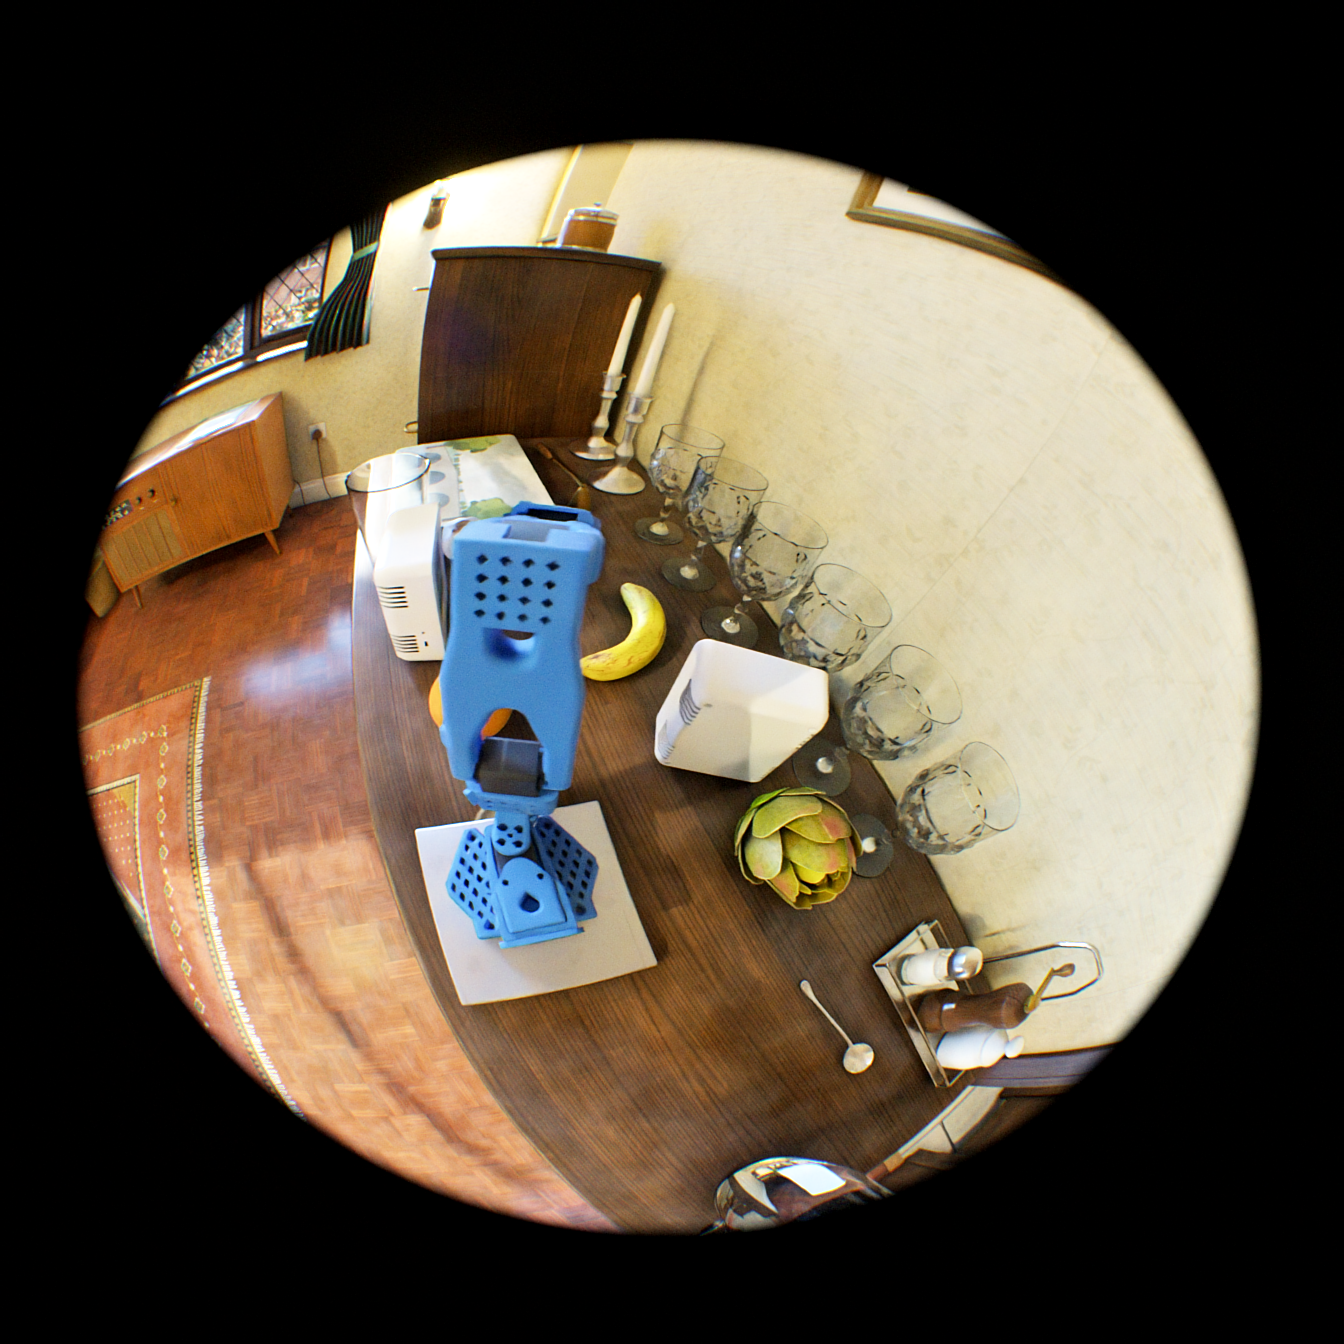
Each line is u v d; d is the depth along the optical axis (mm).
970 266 160
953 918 363
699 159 263
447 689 173
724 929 318
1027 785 311
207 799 753
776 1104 220
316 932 712
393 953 765
